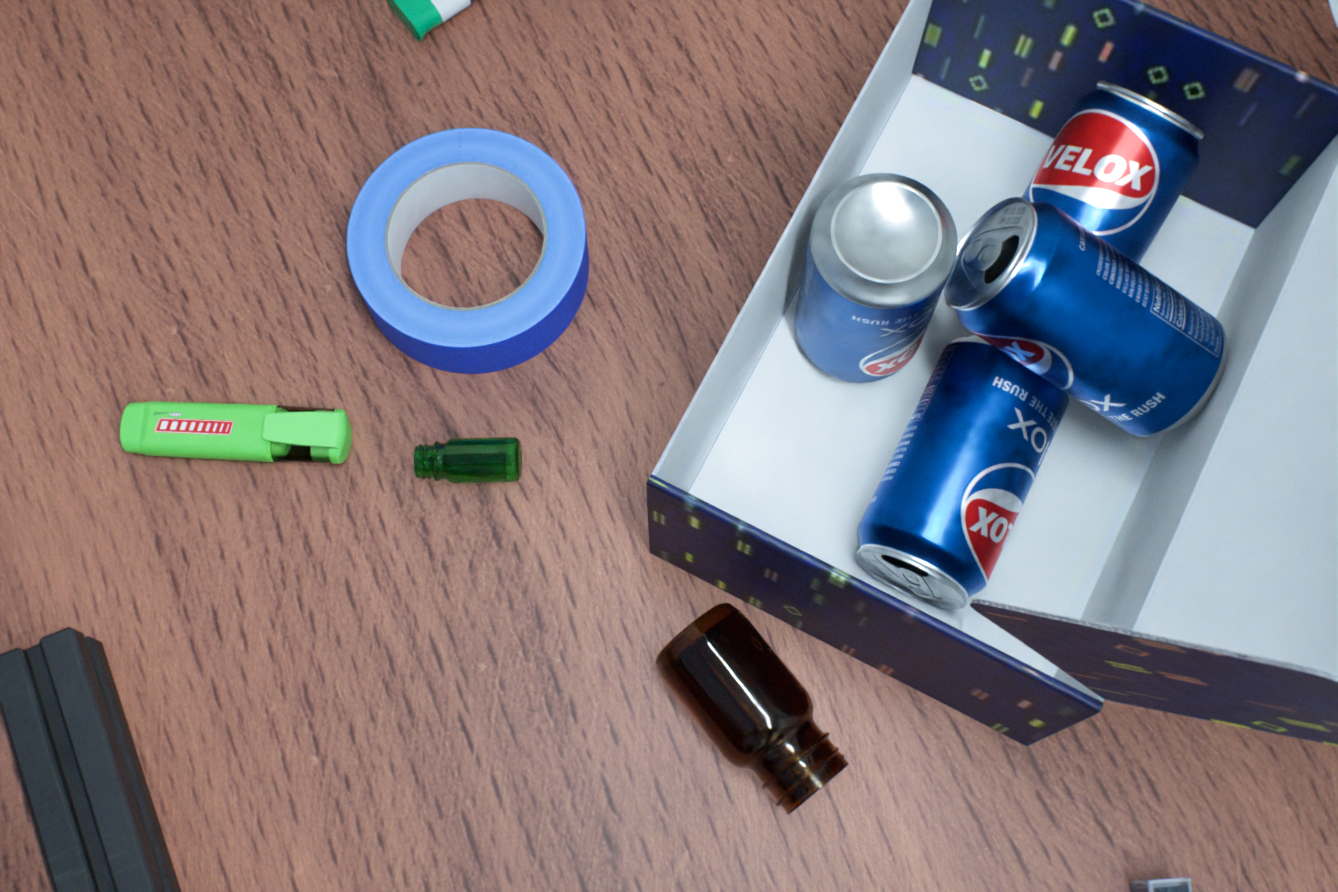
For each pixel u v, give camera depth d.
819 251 0.665
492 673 0.727
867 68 0.821
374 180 0.761
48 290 0.786
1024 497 0.708
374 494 0.753
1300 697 0.448
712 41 0.826
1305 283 0.634
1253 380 0.626
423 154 0.765
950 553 0.679
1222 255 0.787
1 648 0.732
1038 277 0.638
